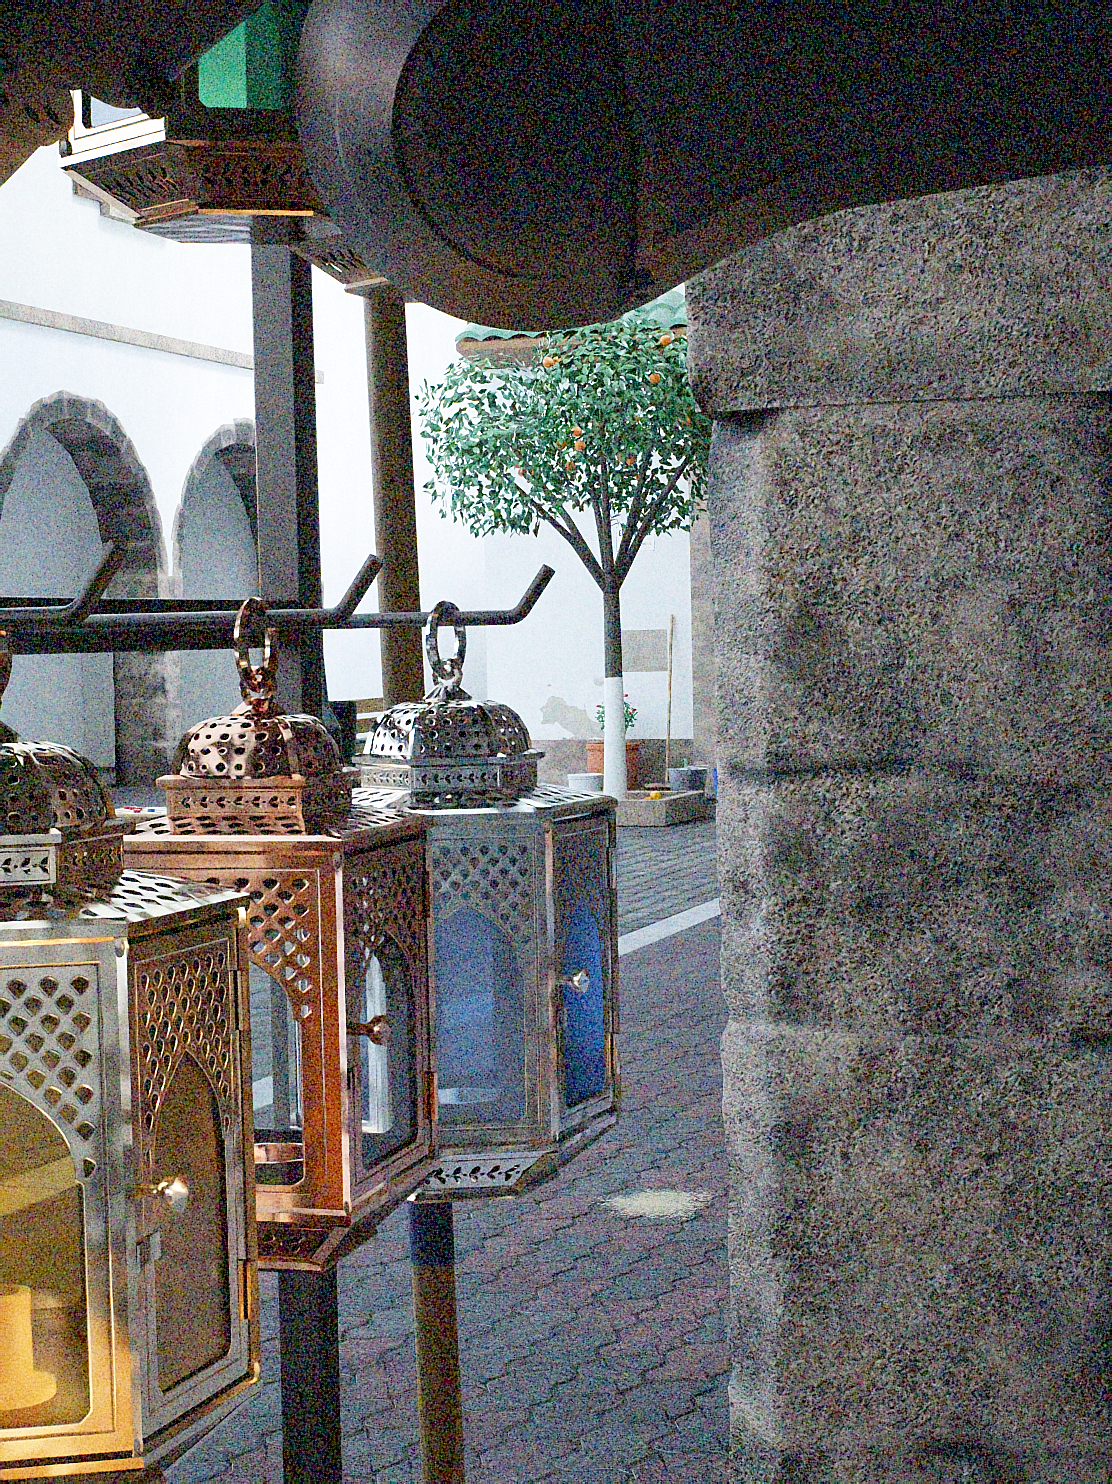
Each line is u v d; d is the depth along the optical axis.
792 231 2.491
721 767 2.609
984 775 2.464
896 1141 2.504
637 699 18.492
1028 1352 2.470
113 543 1.002
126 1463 0.960
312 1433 1.676
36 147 0.692
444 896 1.446
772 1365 2.561
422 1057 1.315
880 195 0.564
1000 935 2.459
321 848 1.198
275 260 1.647
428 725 1.483
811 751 2.511
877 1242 2.511
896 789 2.484
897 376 2.463
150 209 1.241
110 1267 0.960
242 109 1.191
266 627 1.271
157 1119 0.983
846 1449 2.530
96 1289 0.959
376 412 1.696
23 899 0.972
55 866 0.990
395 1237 5.062
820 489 2.496
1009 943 2.458
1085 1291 2.446
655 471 17.002
